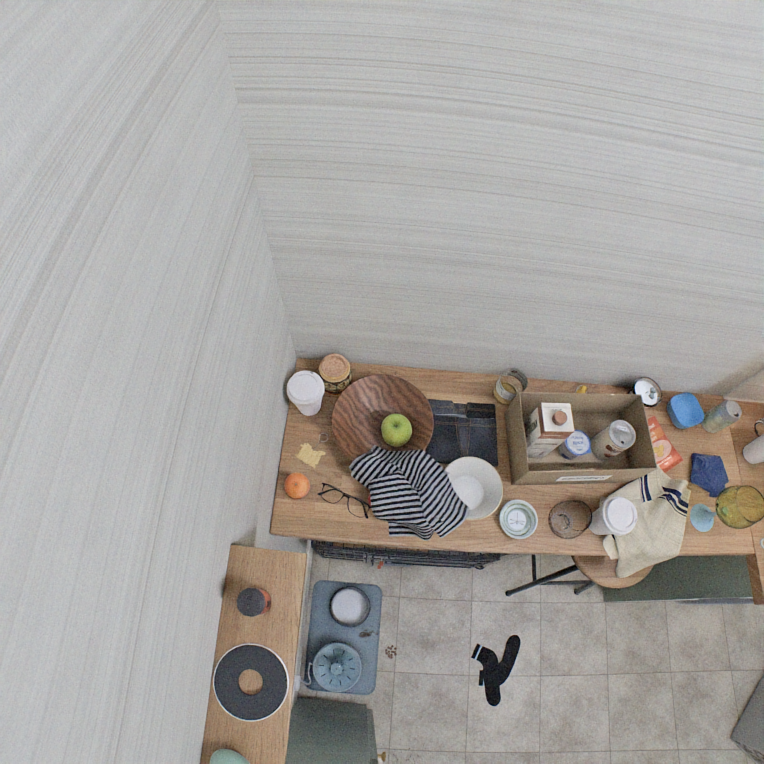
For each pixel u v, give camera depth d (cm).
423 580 187.4
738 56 46.5
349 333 114.3
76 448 32.9
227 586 73.3
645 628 178.8
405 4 46.4
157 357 46.0
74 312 31.4
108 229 34.4
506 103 56.8
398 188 72.4
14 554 26.0
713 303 89.2
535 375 126.2
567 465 115.9
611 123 57.1
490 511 104.7
